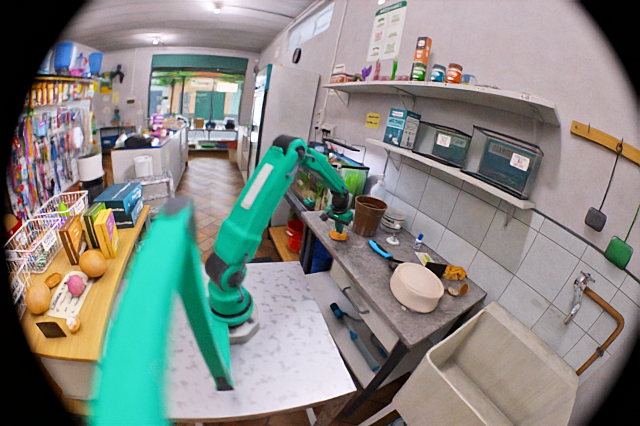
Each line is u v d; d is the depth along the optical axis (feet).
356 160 5.330
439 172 3.325
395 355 2.051
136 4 4.660
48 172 3.989
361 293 2.554
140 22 6.664
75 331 1.040
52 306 1.057
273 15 8.533
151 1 4.913
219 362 1.032
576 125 1.397
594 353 1.093
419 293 2.093
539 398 1.376
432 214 3.510
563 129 1.590
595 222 1.266
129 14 5.302
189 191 10.202
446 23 2.635
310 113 7.149
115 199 2.413
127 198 2.600
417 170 3.724
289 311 2.310
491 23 1.981
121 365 0.186
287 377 1.613
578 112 1.363
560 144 1.664
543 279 1.924
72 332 1.027
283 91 6.373
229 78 16.848
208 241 6.996
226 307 1.649
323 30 6.796
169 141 7.521
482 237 2.732
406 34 3.441
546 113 1.487
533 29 1.487
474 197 2.818
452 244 3.187
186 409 1.087
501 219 2.467
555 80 1.507
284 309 2.320
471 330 2.409
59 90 3.304
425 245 3.611
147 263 0.381
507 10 1.676
